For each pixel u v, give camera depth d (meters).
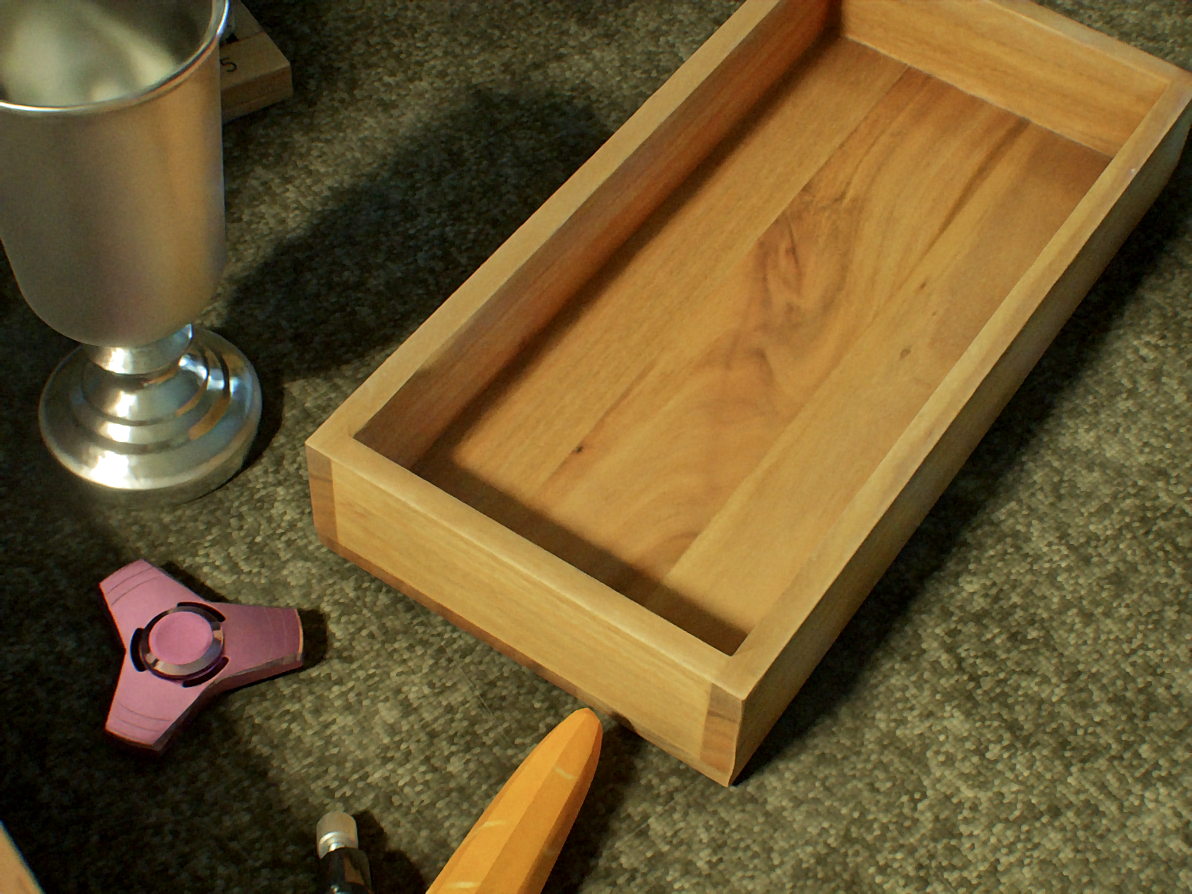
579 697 0.623
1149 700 0.637
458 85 0.790
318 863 0.592
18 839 0.592
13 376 0.695
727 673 0.575
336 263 0.732
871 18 0.790
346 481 0.618
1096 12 0.833
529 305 0.684
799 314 0.712
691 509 0.660
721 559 0.649
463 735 0.619
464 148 0.770
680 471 0.669
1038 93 0.767
